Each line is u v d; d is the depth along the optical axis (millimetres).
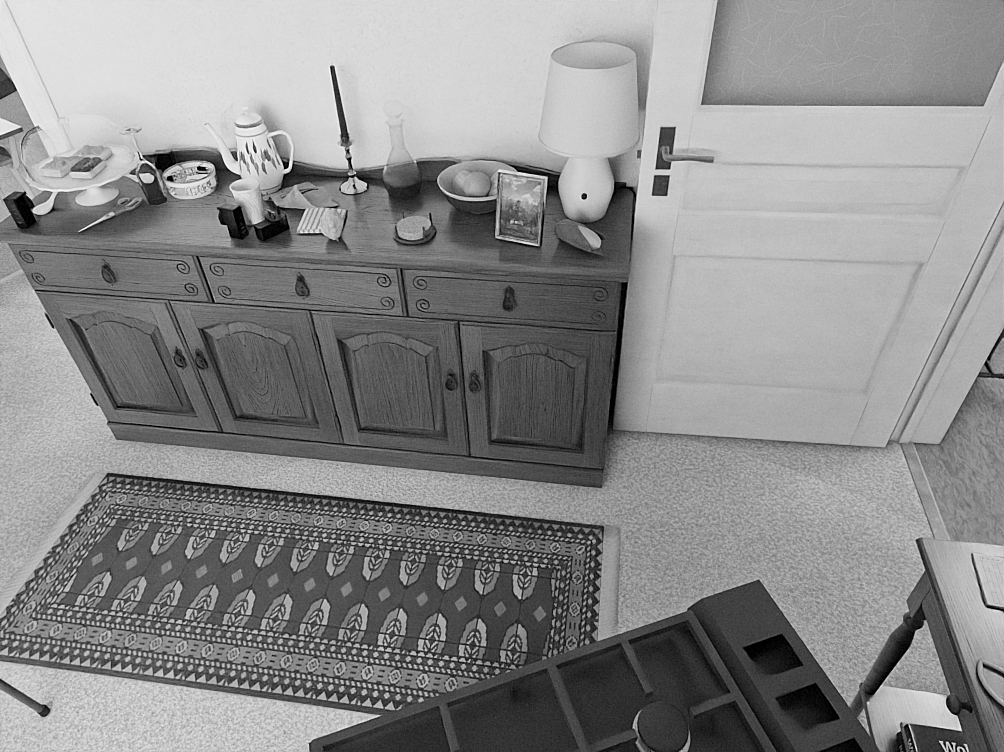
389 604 2052
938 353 2213
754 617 982
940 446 2445
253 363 2223
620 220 1960
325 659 1935
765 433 2463
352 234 1951
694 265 2070
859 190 1863
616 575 2101
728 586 2068
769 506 2277
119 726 1830
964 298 2078
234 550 2211
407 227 1914
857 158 1805
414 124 2097
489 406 2196
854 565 2108
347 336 2085
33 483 2455
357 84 2046
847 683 1850
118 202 2110
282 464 2480
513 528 2237
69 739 1811
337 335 2089
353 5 1907
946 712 1578
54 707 1873
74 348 2306
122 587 2127
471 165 2078
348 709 1833
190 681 1904
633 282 2126
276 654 1951
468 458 2359
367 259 1867
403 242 1902
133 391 2403
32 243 2018
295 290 1984
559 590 2068
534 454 2293
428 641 1963
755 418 2423
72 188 1994
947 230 1901
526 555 2161
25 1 2046
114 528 2291
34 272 2117
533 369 2056
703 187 1909
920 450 2434
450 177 2053
